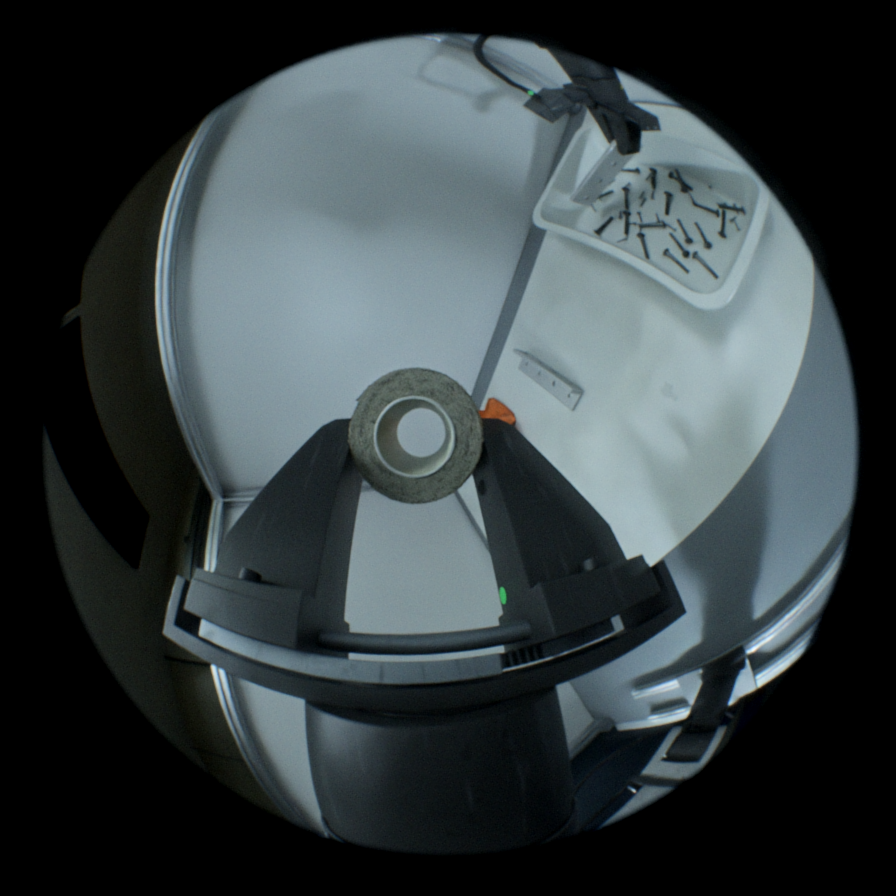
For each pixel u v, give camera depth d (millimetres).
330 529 60
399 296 402
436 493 87
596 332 325
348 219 268
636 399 285
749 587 111
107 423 339
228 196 131
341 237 286
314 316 356
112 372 336
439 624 441
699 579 188
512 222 367
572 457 394
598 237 268
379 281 368
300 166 161
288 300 315
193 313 225
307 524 58
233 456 432
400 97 105
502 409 533
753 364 124
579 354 360
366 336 427
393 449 109
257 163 115
